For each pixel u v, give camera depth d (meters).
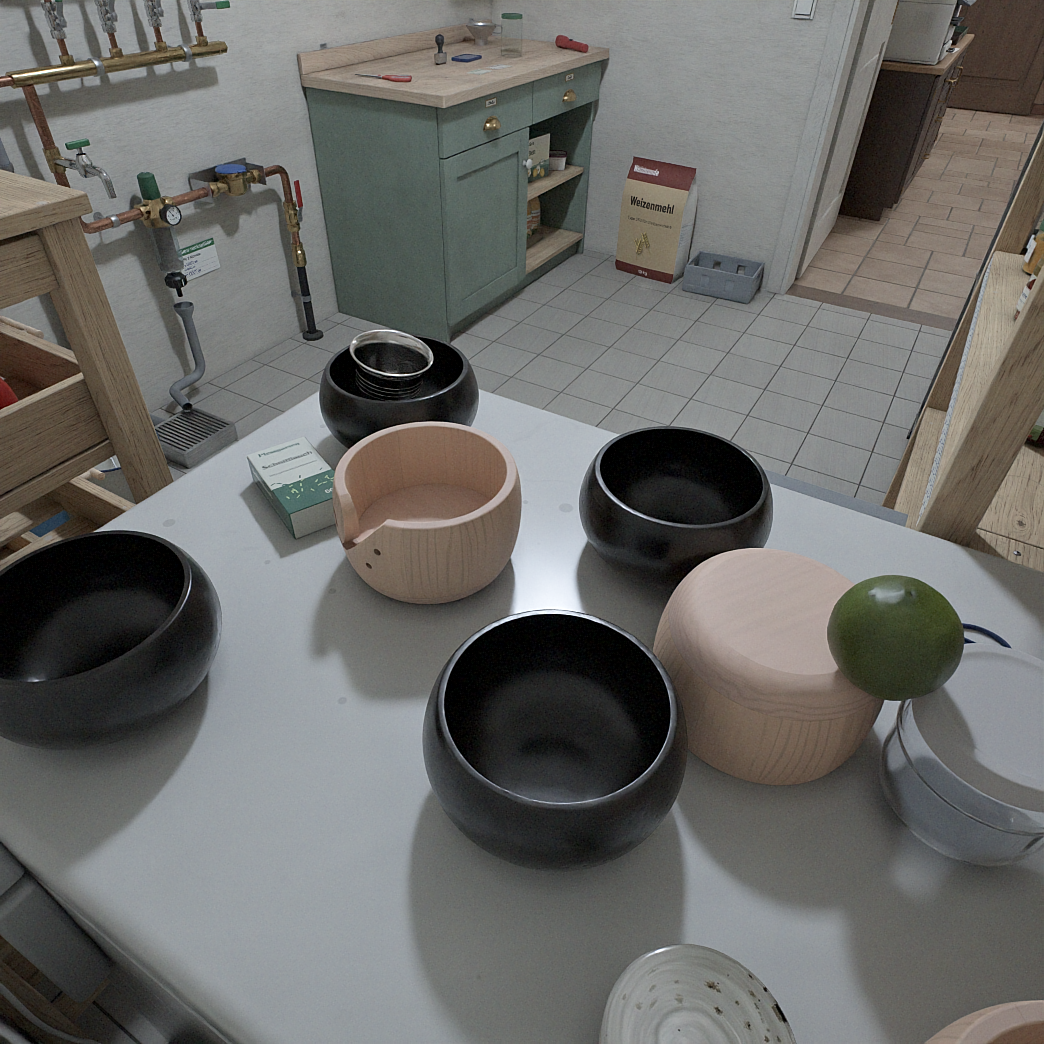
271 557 0.669
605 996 0.405
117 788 0.494
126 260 2.193
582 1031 0.393
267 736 0.527
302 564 0.663
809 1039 0.392
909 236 3.895
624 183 3.379
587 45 2.937
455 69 2.613
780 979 0.413
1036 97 6.215
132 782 0.498
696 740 0.504
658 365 2.758
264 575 0.651
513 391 2.593
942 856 0.469
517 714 0.535
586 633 0.525
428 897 0.444
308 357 2.758
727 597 0.506
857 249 3.728
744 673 0.461
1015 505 0.787
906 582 0.419
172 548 0.545
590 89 3.087
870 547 0.694
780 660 0.465
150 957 0.421
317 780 0.501
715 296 3.232
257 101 2.392
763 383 2.668
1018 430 0.644
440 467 0.693
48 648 0.566
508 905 0.441
